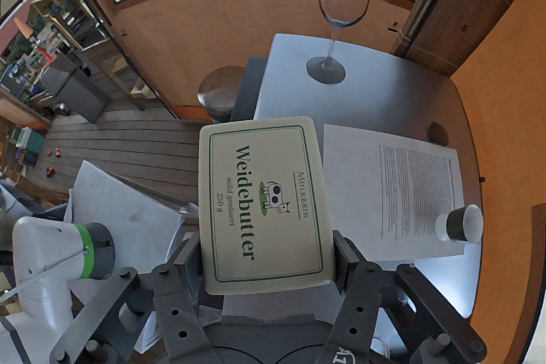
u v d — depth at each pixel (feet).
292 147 0.359
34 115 4.084
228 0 1.683
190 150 4.642
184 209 3.799
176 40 2.299
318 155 0.358
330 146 0.962
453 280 0.771
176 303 0.165
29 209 1.767
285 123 0.372
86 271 0.917
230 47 2.466
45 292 0.492
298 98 1.036
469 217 0.714
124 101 5.163
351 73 1.088
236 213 0.328
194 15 1.864
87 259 0.930
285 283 0.301
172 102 3.997
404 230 0.855
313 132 0.370
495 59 0.783
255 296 0.798
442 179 0.915
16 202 1.762
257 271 0.305
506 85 0.751
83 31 5.732
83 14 5.794
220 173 0.345
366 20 1.719
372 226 0.864
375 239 0.849
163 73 3.036
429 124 1.004
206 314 1.064
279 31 2.129
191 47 2.471
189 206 3.814
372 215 0.877
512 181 0.798
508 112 0.786
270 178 0.344
